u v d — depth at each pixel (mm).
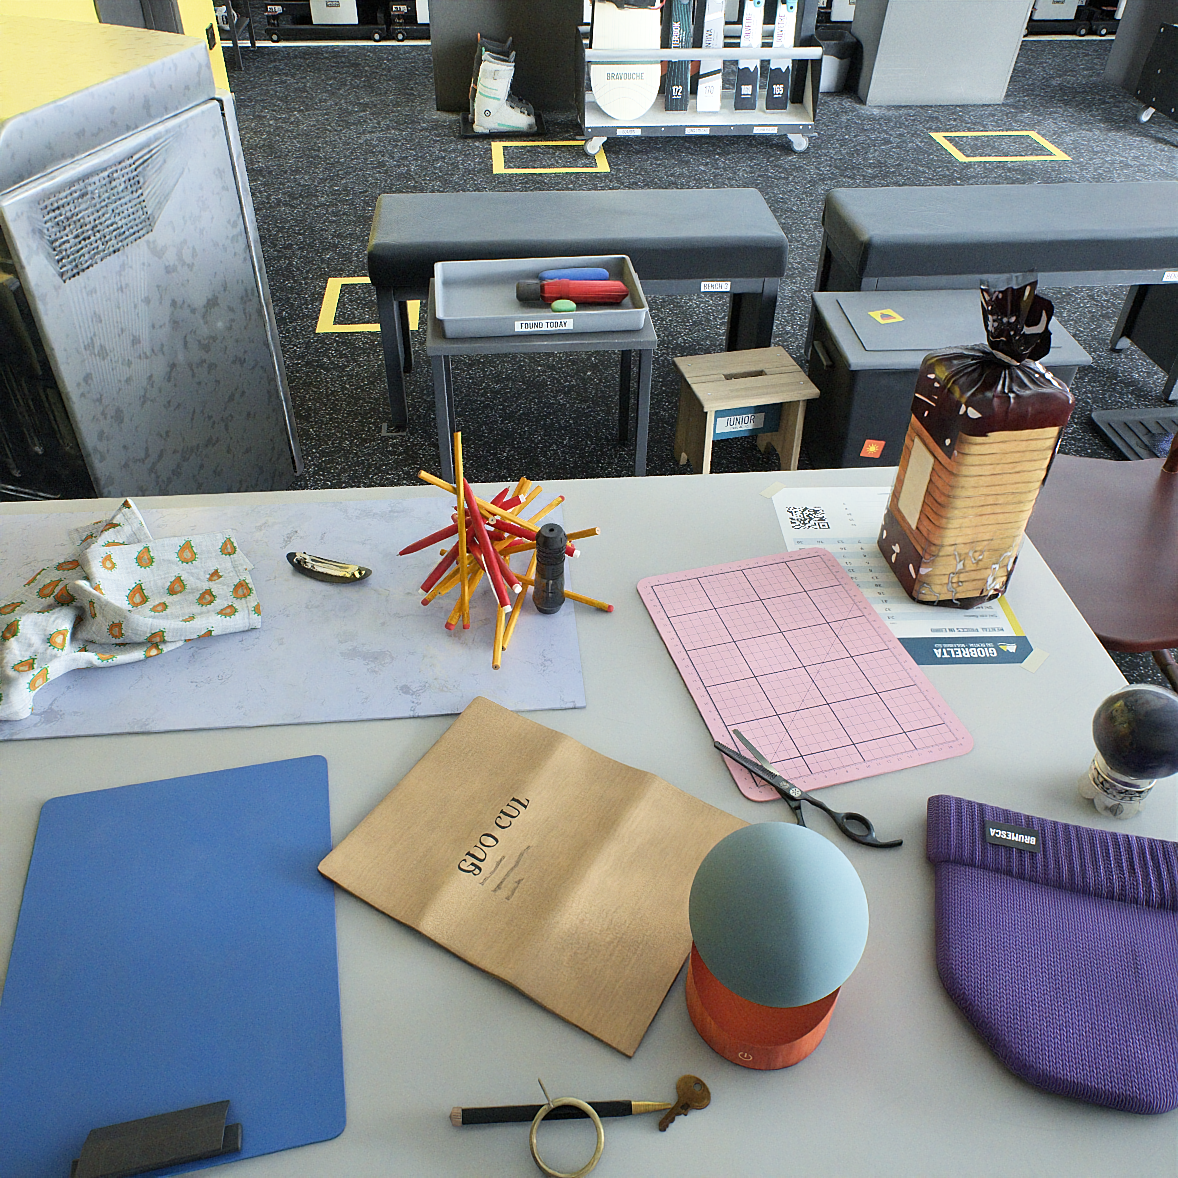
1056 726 922
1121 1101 657
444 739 895
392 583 1057
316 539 1112
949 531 987
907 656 984
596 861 795
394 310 2476
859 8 5068
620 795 847
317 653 977
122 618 956
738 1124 657
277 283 3367
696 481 1211
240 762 878
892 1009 717
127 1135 632
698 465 2427
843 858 626
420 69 5430
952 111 4962
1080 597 1507
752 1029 669
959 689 956
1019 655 991
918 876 800
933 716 925
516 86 4809
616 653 987
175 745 892
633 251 2418
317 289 3336
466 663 969
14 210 1512
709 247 2428
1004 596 1058
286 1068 677
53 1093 663
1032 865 782
